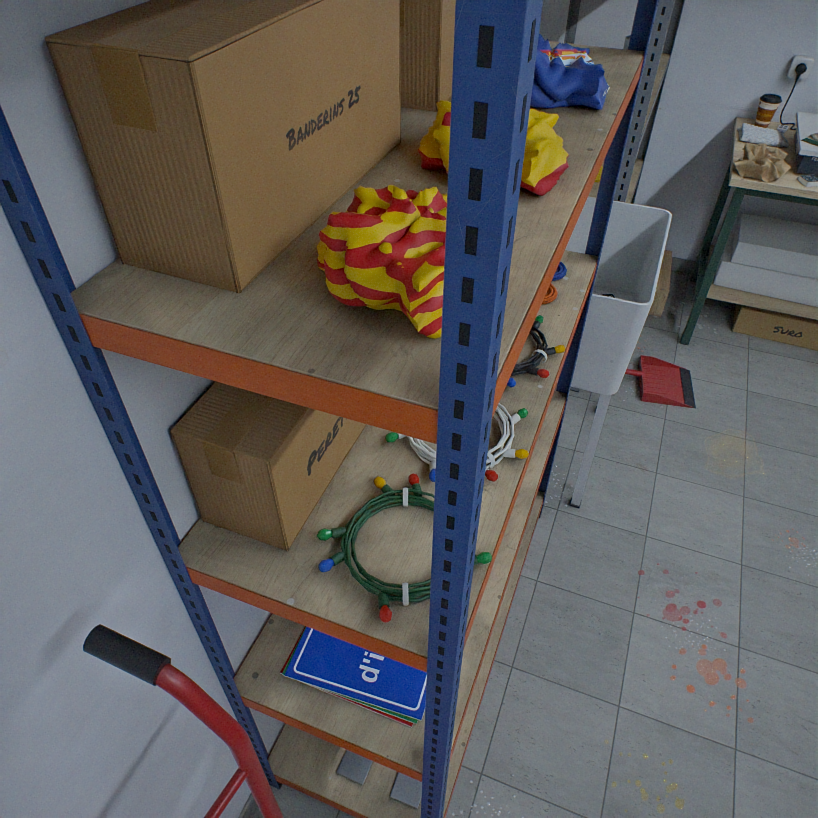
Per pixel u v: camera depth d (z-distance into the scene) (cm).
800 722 175.9
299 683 128.1
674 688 182.5
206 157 57.1
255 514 93.4
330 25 69.2
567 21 279.0
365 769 157.5
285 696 126.3
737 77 274.4
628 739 172.7
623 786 164.6
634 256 216.6
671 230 326.0
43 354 66.4
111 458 80.0
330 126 74.5
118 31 56.7
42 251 59.7
